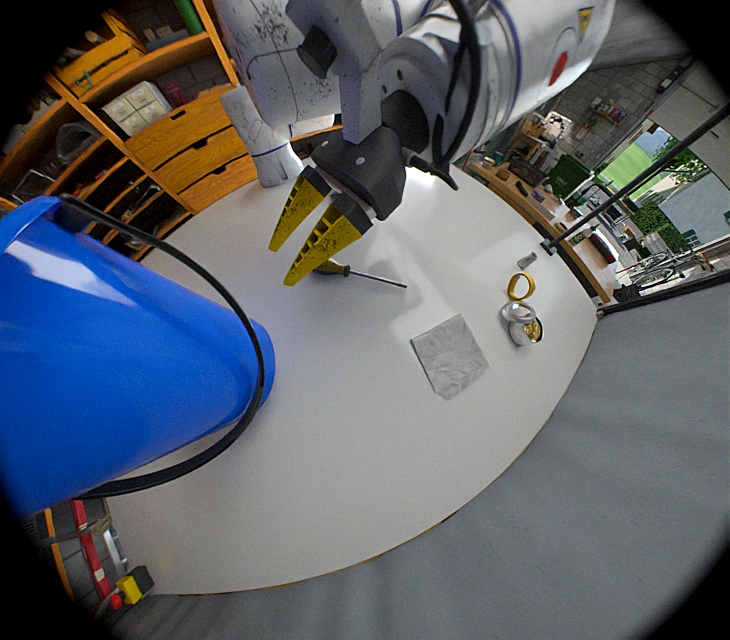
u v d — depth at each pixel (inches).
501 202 15.58
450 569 3.32
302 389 8.64
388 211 3.43
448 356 9.29
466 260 11.84
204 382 3.90
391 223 12.86
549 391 8.60
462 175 17.27
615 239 84.76
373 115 2.05
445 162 3.05
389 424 8.19
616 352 6.73
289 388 8.61
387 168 2.45
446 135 2.38
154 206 23.85
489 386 8.86
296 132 11.74
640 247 84.16
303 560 4.73
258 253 11.77
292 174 15.32
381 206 3.15
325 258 4.21
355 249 11.80
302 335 9.65
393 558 4.78
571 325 10.37
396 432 8.05
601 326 9.75
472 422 8.17
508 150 79.25
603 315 10.16
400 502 6.59
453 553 4.00
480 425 8.09
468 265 11.68
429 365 9.11
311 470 7.11
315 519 5.98
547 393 8.56
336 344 9.55
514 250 12.70
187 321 3.67
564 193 42.84
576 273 23.00
